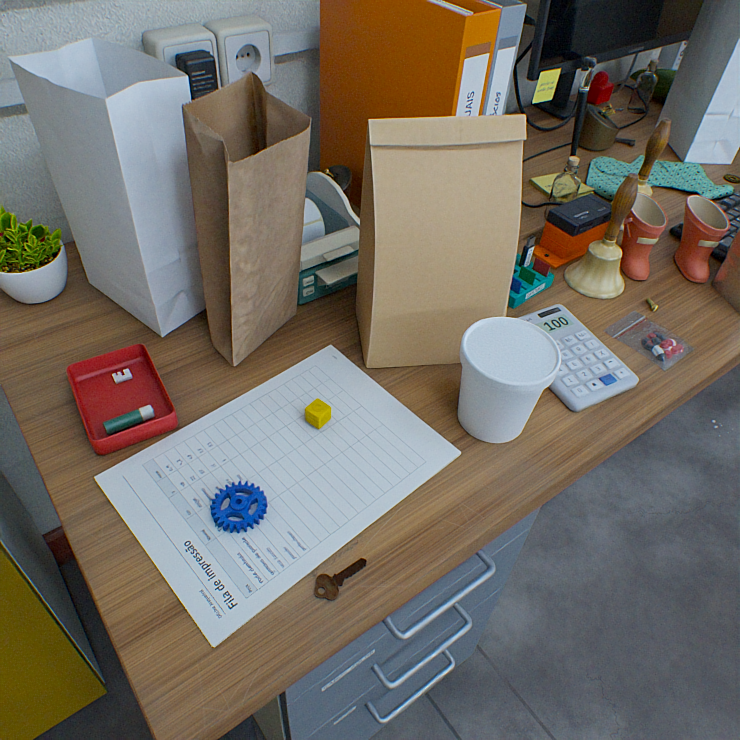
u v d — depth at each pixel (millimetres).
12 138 774
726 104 1061
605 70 1415
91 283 799
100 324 749
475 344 606
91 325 747
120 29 772
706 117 1078
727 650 1245
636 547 1400
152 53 782
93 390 669
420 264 633
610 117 1267
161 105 598
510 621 1265
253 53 863
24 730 989
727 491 1521
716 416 1697
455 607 857
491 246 634
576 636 1250
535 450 645
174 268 703
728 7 1007
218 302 681
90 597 1258
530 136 1184
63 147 627
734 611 1304
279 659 485
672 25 1132
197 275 739
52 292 762
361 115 867
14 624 815
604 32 1031
